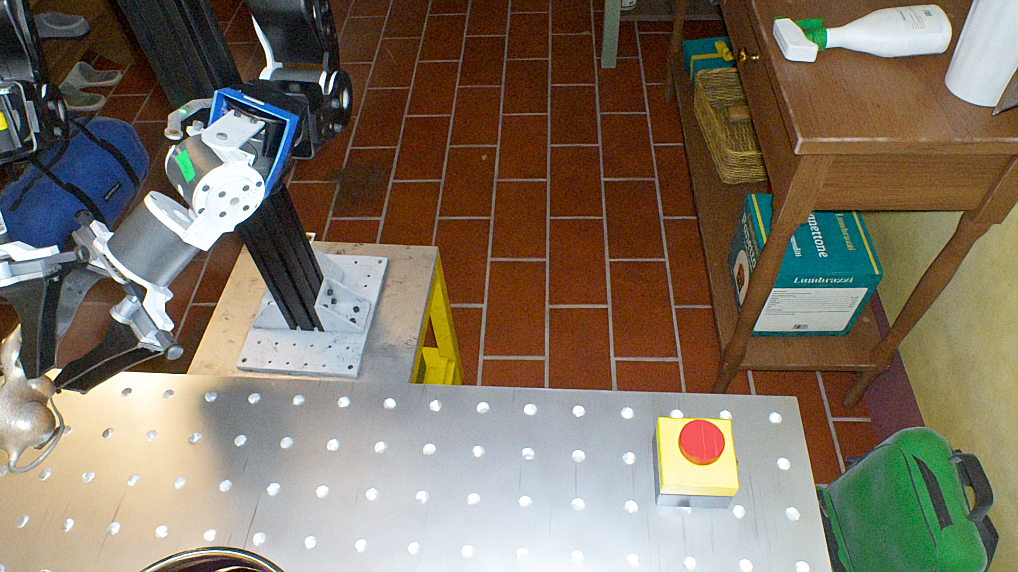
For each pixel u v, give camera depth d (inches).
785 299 51.03
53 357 21.35
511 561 24.57
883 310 56.13
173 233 20.07
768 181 60.99
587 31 96.93
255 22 25.64
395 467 27.04
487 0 103.74
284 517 25.99
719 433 23.87
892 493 41.14
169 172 20.48
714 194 65.31
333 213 77.09
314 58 27.01
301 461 27.39
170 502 26.57
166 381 30.06
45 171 67.41
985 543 39.02
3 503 26.85
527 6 102.07
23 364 20.44
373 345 43.23
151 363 65.74
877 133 34.11
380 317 44.56
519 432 27.69
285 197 36.79
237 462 27.50
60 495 26.96
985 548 39.13
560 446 27.23
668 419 25.38
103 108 92.13
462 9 102.50
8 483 27.38
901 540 40.21
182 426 28.63
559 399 28.52
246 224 36.47
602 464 26.66
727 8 52.63
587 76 90.45
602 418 27.88
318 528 25.67
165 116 90.14
